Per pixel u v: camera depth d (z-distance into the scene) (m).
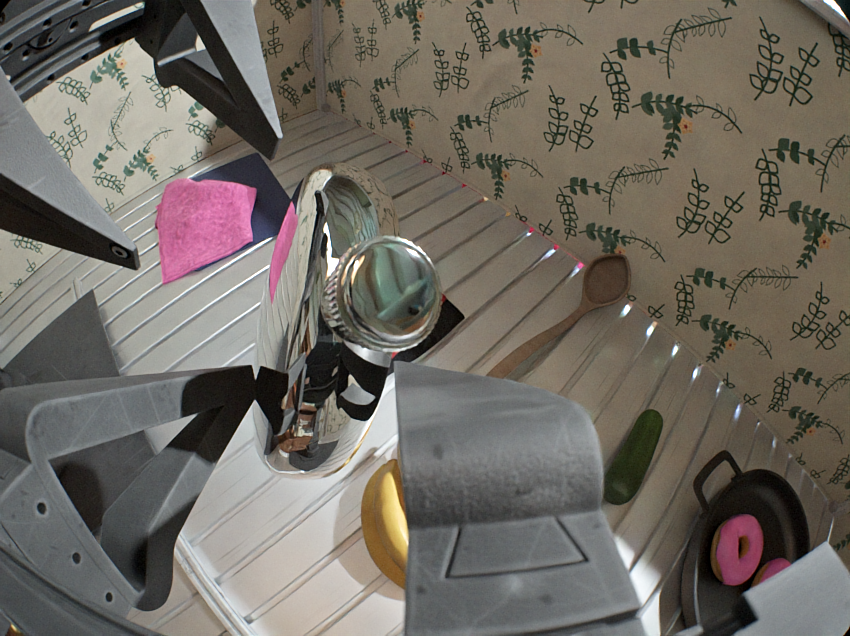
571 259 0.642
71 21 0.063
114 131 0.543
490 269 0.611
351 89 0.795
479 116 0.609
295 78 0.792
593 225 0.577
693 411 0.488
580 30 0.387
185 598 0.306
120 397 0.058
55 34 0.061
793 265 0.338
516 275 0.609
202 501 0.377
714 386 0.515
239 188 0.595
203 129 0.711
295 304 0.080
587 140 0.495
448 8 0.496
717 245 0.425
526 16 0.424
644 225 0.505
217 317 0.523
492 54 0.509
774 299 0.384
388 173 0.741
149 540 0.059
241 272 0.573
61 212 0.052
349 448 0.089
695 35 0.281
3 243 0.442
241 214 0.597
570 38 0.406
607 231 0.563
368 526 0.360
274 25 0.645
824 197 0.259
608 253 0.585
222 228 0.594
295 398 0.079
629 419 0.478
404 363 0.101
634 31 0.336
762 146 0.300
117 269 0.562
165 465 0.076
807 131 0.237
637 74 0.374
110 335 0.486
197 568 0.315
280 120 0.852
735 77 0.276
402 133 0.774
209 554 0.343
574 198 0.575
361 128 0.848
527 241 0.657
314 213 0.084
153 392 0.068
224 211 0.592
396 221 0.092
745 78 0.267
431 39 0.564
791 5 0.153
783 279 0.360
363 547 0.373
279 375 0.083
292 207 0.109
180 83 0.097
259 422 0.102
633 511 0.405
